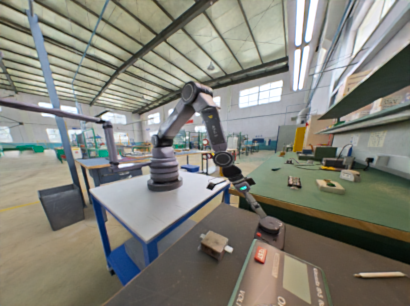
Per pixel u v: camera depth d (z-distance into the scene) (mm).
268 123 10543
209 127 322
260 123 10925
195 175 886
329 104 2422
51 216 1116
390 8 1081
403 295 192
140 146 6159
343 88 961
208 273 226
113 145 463
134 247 693
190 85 337
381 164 745
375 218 323
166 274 225
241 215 402
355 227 324
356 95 896
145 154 1823
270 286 171
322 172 797
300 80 1758
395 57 488
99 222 673
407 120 684
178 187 644
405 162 621
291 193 482
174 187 623
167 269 234
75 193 1228
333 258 253
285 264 201
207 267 237
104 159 1507
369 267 234
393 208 370
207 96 346
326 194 470
